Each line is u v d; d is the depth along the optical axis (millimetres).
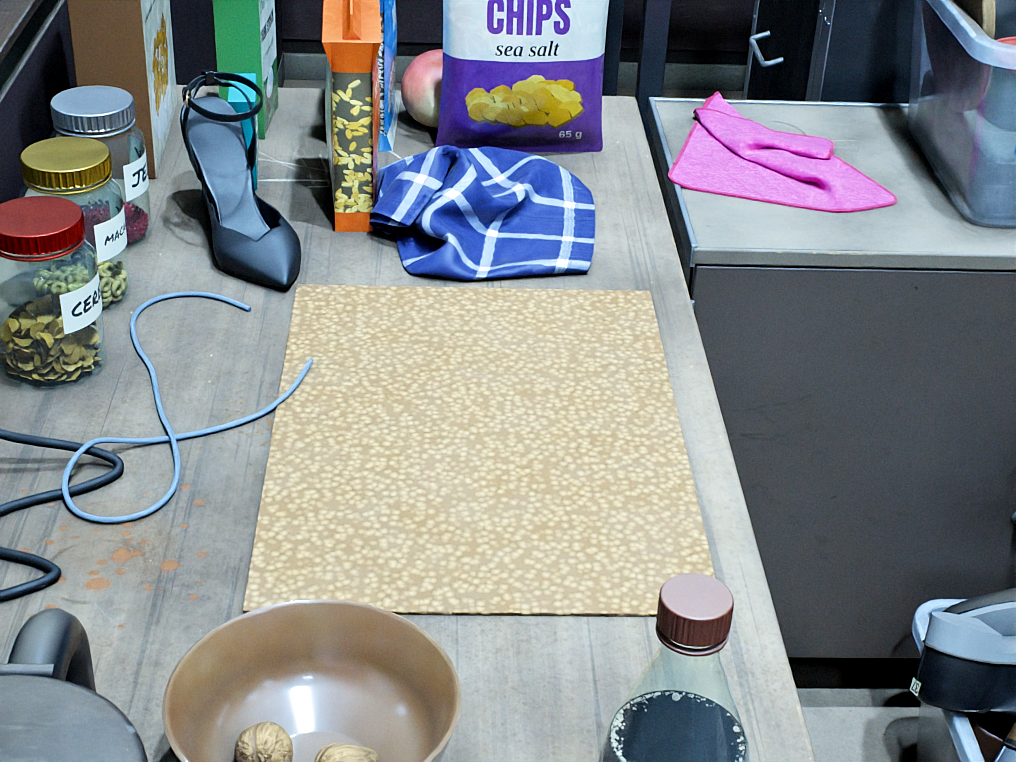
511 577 1005
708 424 1171
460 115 1536
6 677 602
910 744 2154
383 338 1252
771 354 1871
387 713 875
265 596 979
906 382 1899
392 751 858
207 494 1071
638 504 1077
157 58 1503
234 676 870
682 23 4082
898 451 1954
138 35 1415
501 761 873
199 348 1233
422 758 842
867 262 1807
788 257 1800
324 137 1590
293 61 4099
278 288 1320
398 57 4105
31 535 1025
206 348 1233
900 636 2118
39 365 1172
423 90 1573
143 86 1441
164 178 1493
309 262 1361
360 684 887
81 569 998
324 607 881
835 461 1959
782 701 923
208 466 1099
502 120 1539
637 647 958
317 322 1269
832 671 2272
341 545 1025
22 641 638
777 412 1916
